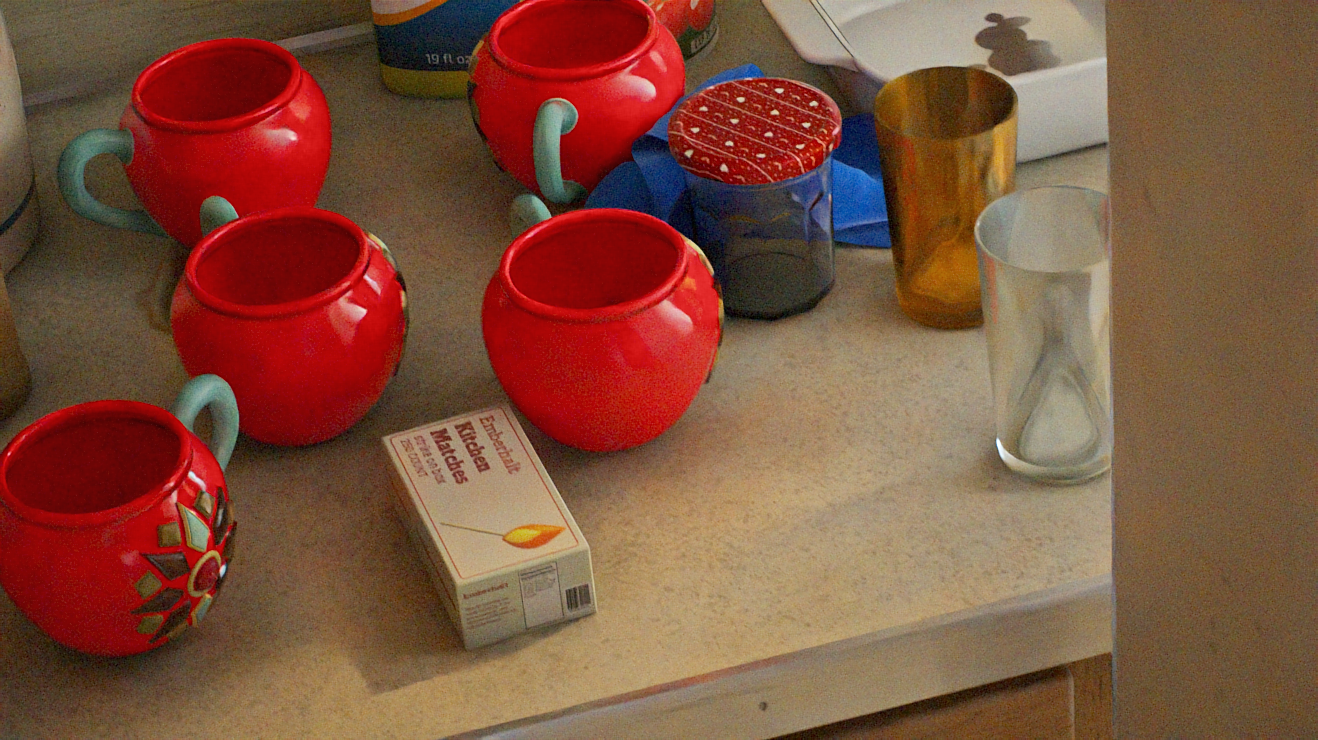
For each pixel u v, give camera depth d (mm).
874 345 1681
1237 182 1135
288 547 1590
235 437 1583
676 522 1581
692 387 1602
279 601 1559
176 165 1732
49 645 1546
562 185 1731
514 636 1525
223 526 1505
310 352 1593
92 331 1749
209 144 1729
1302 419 1100
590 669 1502
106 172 1874
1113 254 1285
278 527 1603
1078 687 1597
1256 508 1193
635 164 1751
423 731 1478
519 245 1615
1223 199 1149
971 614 1509
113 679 1523
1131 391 1300
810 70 1897
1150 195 1208
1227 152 1135
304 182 1758
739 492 1595
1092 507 1564
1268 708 1213
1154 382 1249
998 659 1525
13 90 1769
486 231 1793
